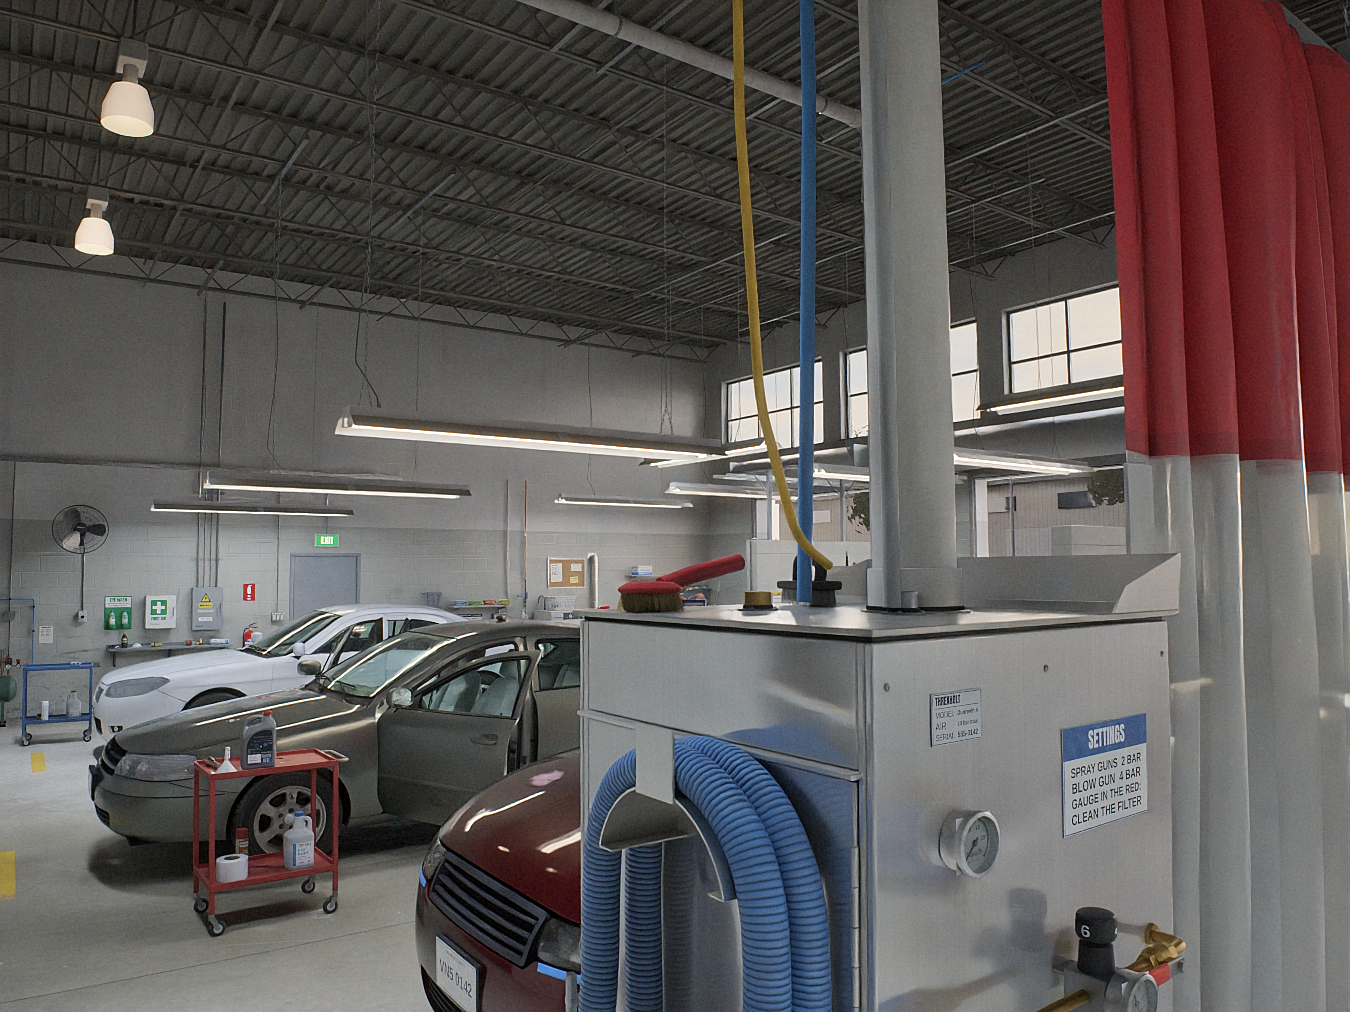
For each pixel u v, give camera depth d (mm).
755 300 1087
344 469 13767
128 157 9350
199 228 11285
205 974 4200
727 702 1123
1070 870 1121
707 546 17551
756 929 907
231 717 6070
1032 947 1070
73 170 9615
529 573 15410
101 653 11824
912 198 1279
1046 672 1111
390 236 11796
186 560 12471
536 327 15735
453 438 5375
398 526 14190
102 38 6359
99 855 5952
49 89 7915
